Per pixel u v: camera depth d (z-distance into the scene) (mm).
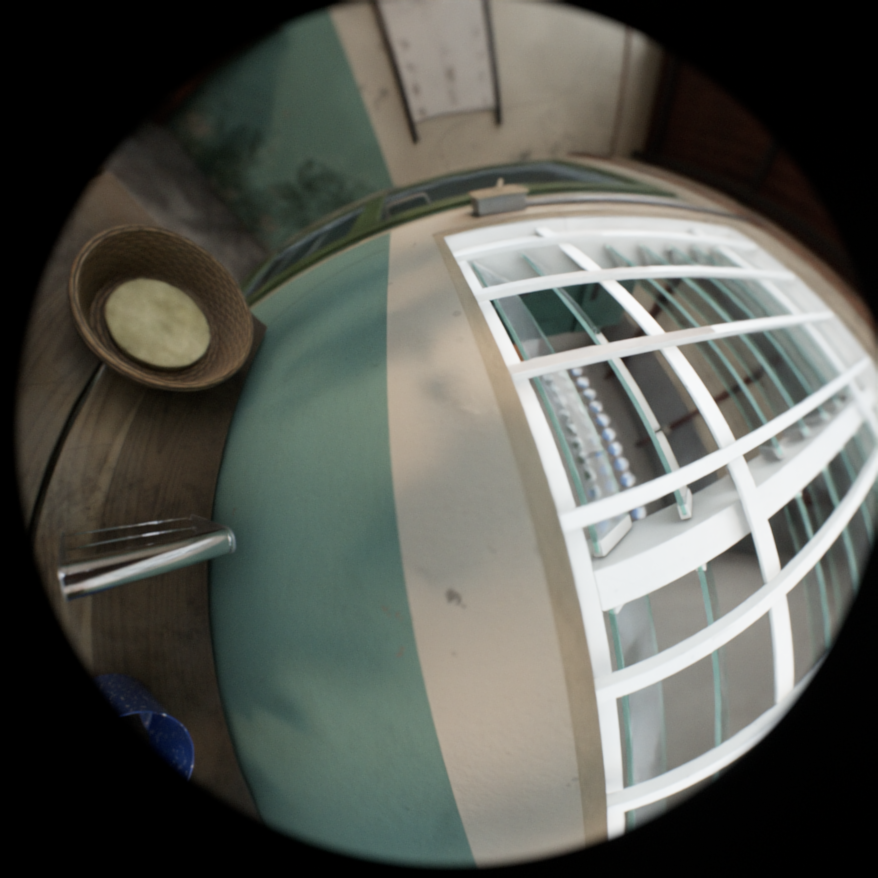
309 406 198
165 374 133
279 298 387
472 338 183
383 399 177
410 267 271
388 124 549
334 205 876
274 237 910
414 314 216
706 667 314
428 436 154
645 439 1855
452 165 801
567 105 456
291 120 394
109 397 76
